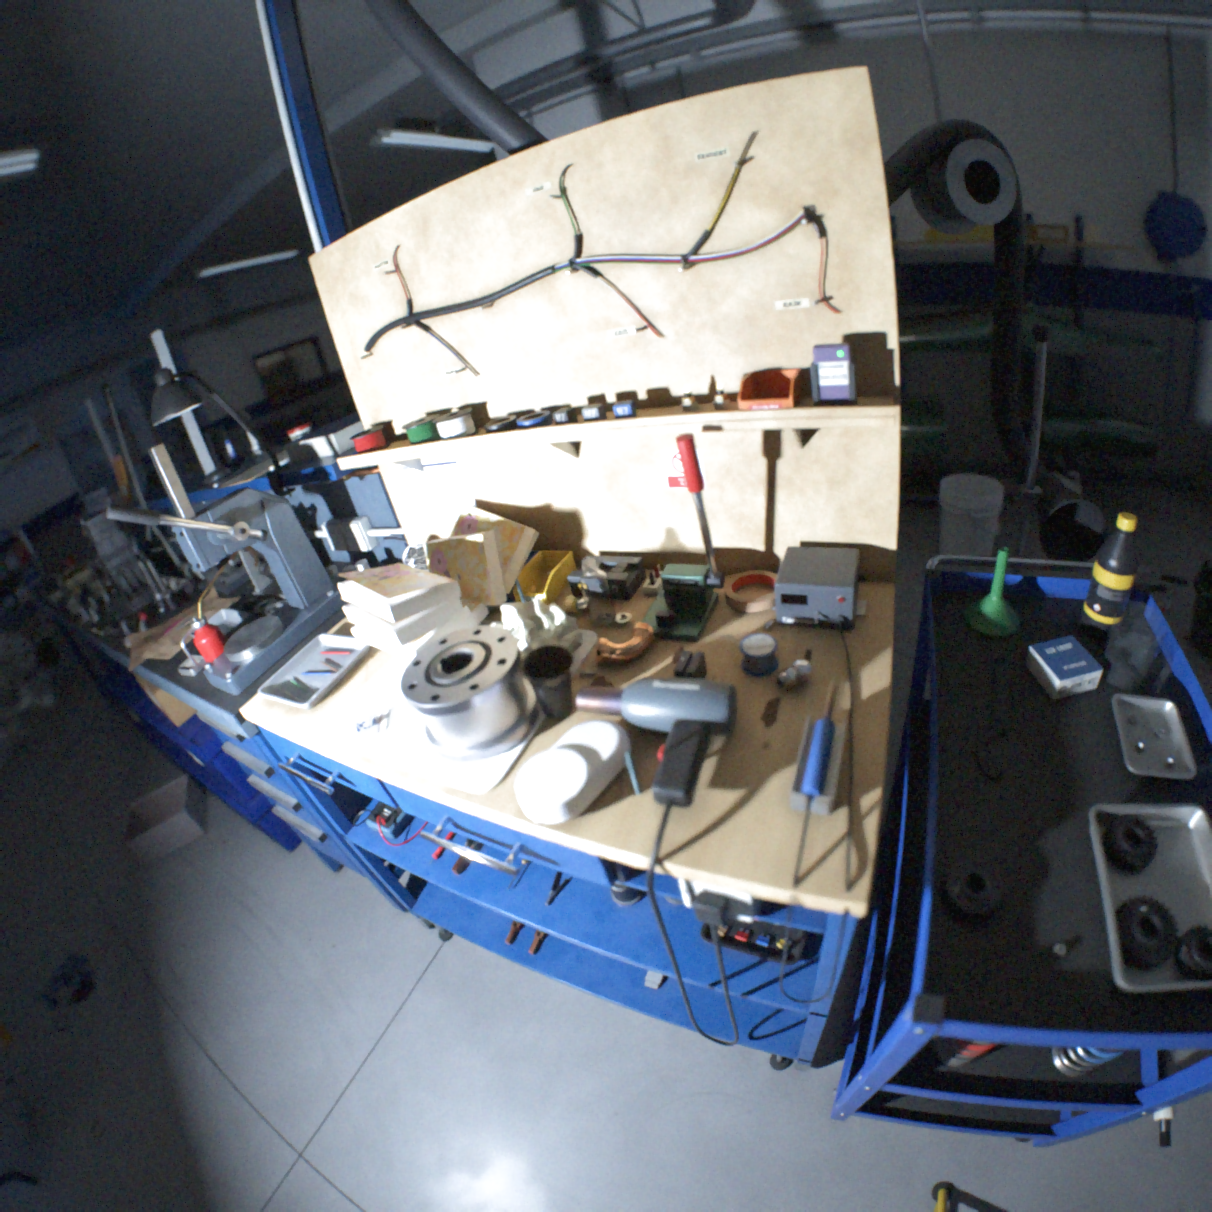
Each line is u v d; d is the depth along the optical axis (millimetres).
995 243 994
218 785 1654
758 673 744
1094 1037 293
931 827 540
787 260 660
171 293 6013
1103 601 692
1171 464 2428
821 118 532
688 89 2503
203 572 1684
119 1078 931
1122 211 1875
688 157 626
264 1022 1151
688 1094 931
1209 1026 260
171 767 2235
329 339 8767
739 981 734
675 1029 1068
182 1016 1145
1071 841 485
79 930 1402
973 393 2861
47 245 2667
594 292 796
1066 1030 329
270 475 1291
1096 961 368
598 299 800
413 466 1130
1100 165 1801
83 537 5438
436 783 689
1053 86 1681
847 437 766
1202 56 1156
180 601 1646
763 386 770
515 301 855
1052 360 2527
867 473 782
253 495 1094
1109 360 2350
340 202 1028
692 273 723
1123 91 1500
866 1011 854
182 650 1318
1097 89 1569
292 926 1438
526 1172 818
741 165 608
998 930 438
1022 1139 609
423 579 886
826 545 877
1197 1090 285
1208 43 1100
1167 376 2136
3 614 4256
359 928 1420
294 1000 1215
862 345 683
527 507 1098
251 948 1369
